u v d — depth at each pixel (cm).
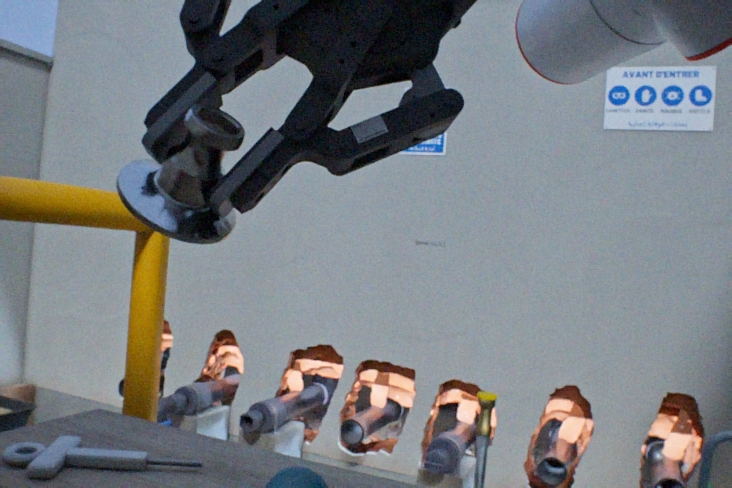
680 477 219.6
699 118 232.6
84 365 345.4
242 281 307.5
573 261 248.8
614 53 38.7
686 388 230.9
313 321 291.8
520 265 256.8
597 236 245.7
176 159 23.6
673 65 237.2
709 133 231.4
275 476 27.9
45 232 361.2
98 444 37.6
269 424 268.1
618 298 241.7
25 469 32.6
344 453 283.2
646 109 240.0
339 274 287.7
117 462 33.8
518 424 254.3
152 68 335.2
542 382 251.4
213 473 34.9
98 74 350.3
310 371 309.8
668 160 236.7
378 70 25.6
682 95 235.2
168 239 143.2
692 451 239.5
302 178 297.1
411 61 25.8
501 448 256.5
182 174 23.5
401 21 25.9
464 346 264.3
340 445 285.6
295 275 296.4
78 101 355.4
